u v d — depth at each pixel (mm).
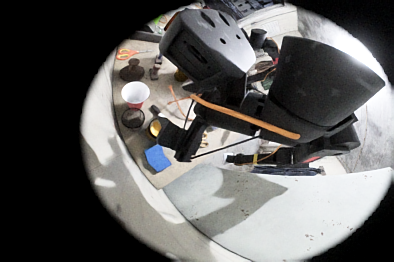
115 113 144
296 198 198
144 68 190
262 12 543
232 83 61
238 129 91
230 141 637
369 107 455
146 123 235
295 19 598
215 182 377
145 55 169
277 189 260
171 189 347
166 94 297
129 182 71
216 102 78
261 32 170
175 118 337
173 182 412
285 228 118
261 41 211
